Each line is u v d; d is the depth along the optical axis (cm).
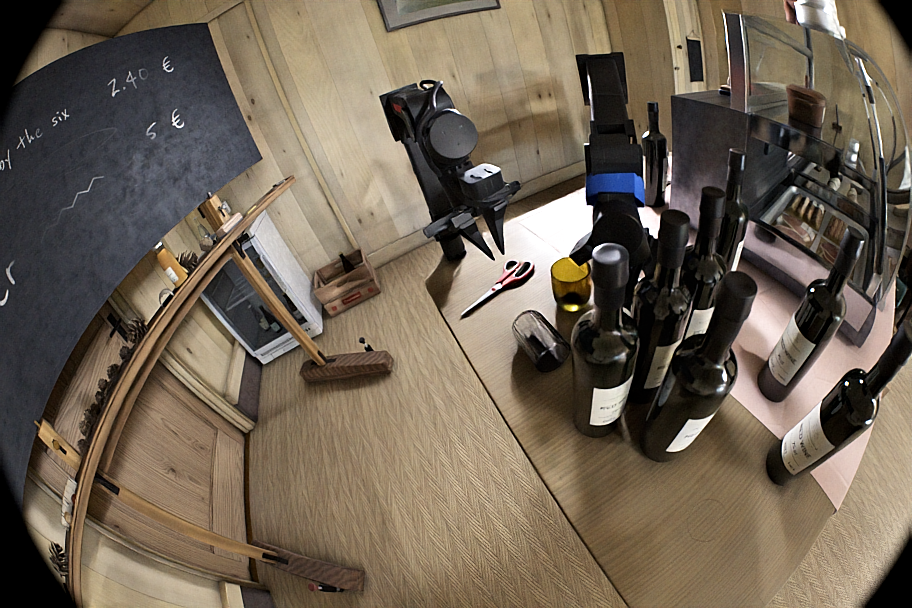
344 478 114.8
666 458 32.3
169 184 69.4
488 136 218.2
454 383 140.5
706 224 27.9
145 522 45.0
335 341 185.5
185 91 69.4
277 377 174.4
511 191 47.5
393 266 232.0
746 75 31.4
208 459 103.0
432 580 76.8
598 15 184.7
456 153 36.2
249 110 139.7
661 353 32.5
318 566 75.5
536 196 255.7
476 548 83.8
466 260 81.8
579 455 38.9
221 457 112.3
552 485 36.8
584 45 199.1
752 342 40.2
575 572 69.0
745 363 38.3
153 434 75.7
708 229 28.0
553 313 60.3
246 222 97.4
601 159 33.1
